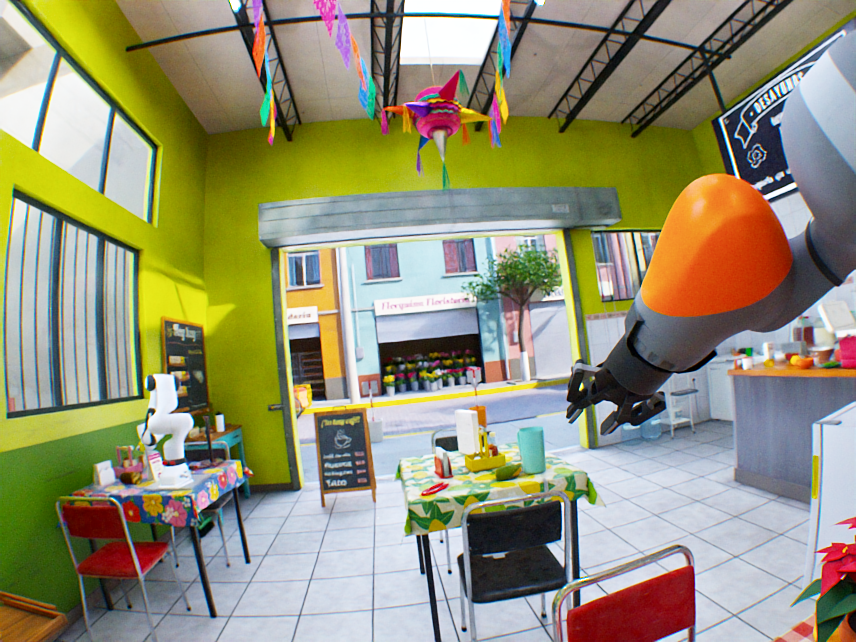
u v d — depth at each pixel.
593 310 4.831
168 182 3.451
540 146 4.961
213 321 4.271
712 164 5.084
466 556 1.311
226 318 4.293
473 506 1.307
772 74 3.691
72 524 1.427
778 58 3.428
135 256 2.968
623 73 4.052
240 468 2.548
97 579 1.815
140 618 1.673
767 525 1.985
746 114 2.832
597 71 4.032
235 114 4.174
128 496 1.756
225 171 4.441
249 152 4.498
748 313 0.315
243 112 4.170
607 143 5.106
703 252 0.310
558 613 0.729
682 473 3.248
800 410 2.176
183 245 3.783
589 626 0.710
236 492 2.505
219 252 4.349
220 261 4.341
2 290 1.480
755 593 1.423
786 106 0.216
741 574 1.609
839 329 1.941
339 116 4.600
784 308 0.320
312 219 4.113
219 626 1.706
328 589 2.137
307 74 3.731
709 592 1.557
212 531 3.017
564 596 0.739
